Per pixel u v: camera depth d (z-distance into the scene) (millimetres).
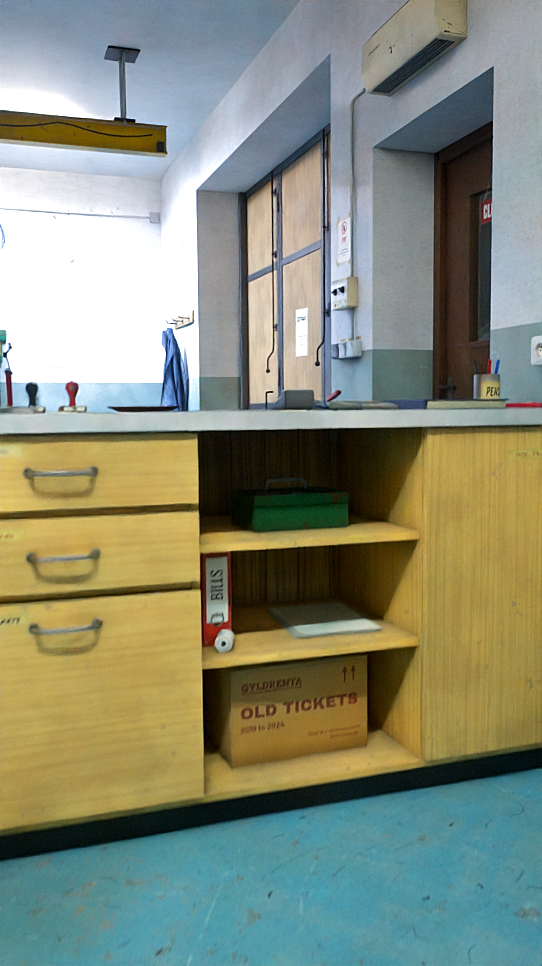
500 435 2068
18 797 1760
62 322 7438
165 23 4544
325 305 5132
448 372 3713
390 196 3649
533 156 2582
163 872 1776
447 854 1837
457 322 3628
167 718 1851
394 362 3719
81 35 4680
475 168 3455
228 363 6617
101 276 7515
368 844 1882
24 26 4564
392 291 3688
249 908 1645
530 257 2615
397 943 1533
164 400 6918
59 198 7347
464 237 3552
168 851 1861
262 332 6290
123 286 7584
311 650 1982
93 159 6985
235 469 2406
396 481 2152
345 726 2144
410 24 3001
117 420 1746
